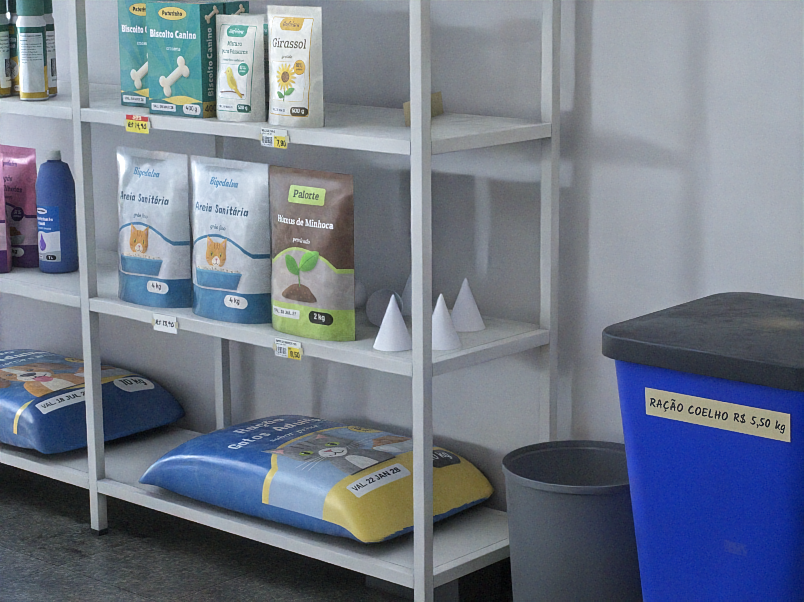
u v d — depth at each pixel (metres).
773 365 2.568
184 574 3.589
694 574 2.766
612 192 3.333
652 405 2.737
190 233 3.599
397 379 3.761
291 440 3.597
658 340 2.703
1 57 3.853
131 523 3.894
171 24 3.452
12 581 3.559
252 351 4.037
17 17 3.879
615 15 3.268
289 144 3.860
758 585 2.695
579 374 3.449
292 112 3.280
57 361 4.237
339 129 3.245
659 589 2.817
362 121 3.368
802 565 2.655
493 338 3.333
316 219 3.313
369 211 3.738
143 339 4.278
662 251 3.281
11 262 4.004
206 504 3.630
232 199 3.458
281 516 3.444
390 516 3.371
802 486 2.614
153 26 3.486
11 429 3.953
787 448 2.604
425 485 3.181
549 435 3.437
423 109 3.050
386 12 3.623
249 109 3.361
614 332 2.757
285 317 3.378
